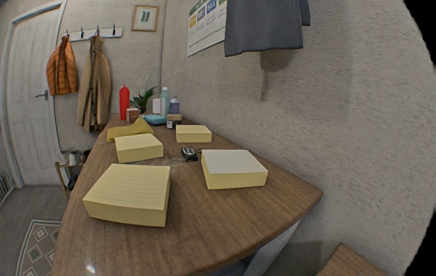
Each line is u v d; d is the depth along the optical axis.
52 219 0.807
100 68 1.081
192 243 0.140
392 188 0.083
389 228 0.065
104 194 0.161
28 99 0.890
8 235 0.352
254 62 0.363
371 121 0.130
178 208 0.194
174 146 0.421
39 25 0.673
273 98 0.327
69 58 0.864
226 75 0.485
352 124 0.165
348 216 0.159
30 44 0.700
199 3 0.574
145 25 1.169
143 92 1.177
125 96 0.711
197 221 0.173
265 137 0.363
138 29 1.148
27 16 0.489
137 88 1.347
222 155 0.303
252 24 0.241
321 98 0.217
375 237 0.088
